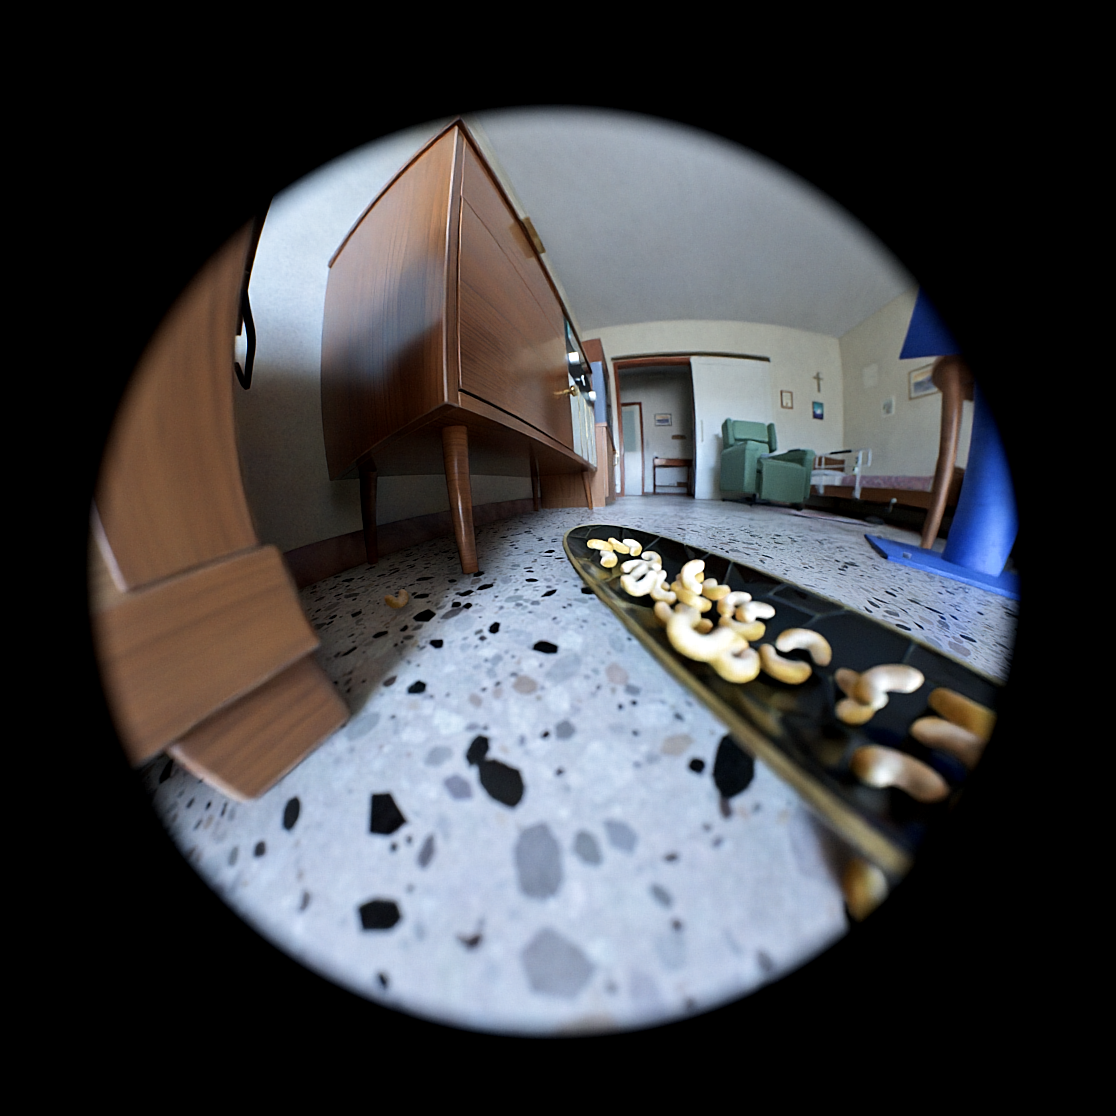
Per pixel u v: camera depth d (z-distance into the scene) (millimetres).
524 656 124
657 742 66
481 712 87
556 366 400
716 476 2416
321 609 188
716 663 75
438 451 325
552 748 70
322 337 173
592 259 985
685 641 79
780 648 81
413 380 158
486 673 111
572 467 806
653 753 62
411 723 77
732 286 916
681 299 1336
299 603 50
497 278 158
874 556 200
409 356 148
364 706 81
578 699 92
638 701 87
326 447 264
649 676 100
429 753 65
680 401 3360
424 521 557
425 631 151
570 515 849
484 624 159
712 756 54
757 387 1690
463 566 265
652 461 4088
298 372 174
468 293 131
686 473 3913
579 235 724
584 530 291
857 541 312
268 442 174
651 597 168
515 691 99
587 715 83
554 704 91
